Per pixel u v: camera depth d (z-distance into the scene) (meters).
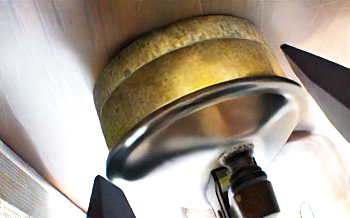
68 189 0.168
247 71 0.094
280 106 0.095
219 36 0.097
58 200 0.160
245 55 0.097
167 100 0.092
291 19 0.113
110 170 0.105
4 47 0.086
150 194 0.114
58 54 0.095
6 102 0.104
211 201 0.107
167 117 0.090
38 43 0.089
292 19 0.113
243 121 0.088
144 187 0.109
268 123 0.091
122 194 0.113
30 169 0.138
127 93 0.098
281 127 0.098
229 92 0.090
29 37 0.087
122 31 0.096
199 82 0.092
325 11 0.114
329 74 0.082
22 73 0.096
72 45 0.094
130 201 0.206
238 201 0.087
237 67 0.094
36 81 0.101
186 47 0.095
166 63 0.095
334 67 0.082
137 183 0.107
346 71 0.079
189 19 0.099
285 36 0.120
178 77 0.093
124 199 0.113
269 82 0.092
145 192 0.113
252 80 0.090
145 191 0.112
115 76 0.102
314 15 0.115
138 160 0.098
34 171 0.142
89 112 0.122
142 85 0.096
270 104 0.092
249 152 0.090
